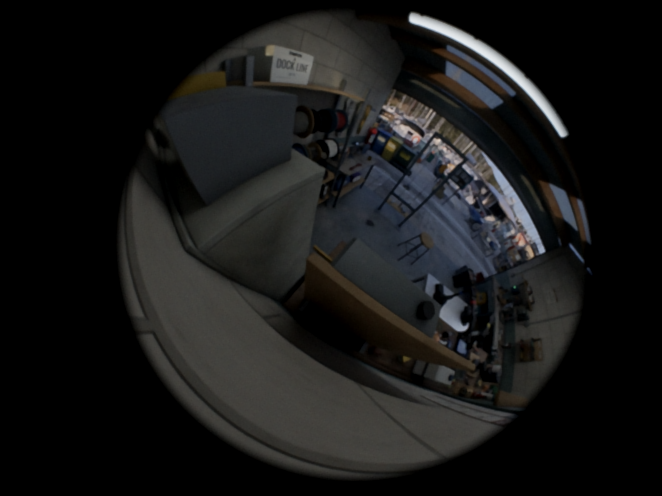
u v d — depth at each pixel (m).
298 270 0.715
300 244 0.481
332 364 0.235
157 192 0.074
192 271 0.089
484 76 0.461
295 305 0.785
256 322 0.155
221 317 0.084
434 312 0.228
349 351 0.705
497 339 1.319
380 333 0.278
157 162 0.092
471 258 3.801
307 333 0.455
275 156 0.213
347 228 2.386
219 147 0.108
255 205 0.179
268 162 0.208
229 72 0.247
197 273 0.098
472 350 1.061
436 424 0.083
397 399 0.175
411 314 0.225
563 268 0.878
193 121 0.057
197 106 0.051
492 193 7.367
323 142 1.310
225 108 0.078
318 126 0.951
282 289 0.667
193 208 0.129
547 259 1.288
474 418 0.113
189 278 0.075
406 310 0.226
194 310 0.055
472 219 5.406
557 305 0.764
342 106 1.237
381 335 0.291
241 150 0.142
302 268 0.769
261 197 0.188
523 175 1.161
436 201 4.643
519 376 0.706
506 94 0.452
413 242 2.880
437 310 0.251
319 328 0.768
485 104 0.900
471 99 0.972
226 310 0.104
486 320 2.045
